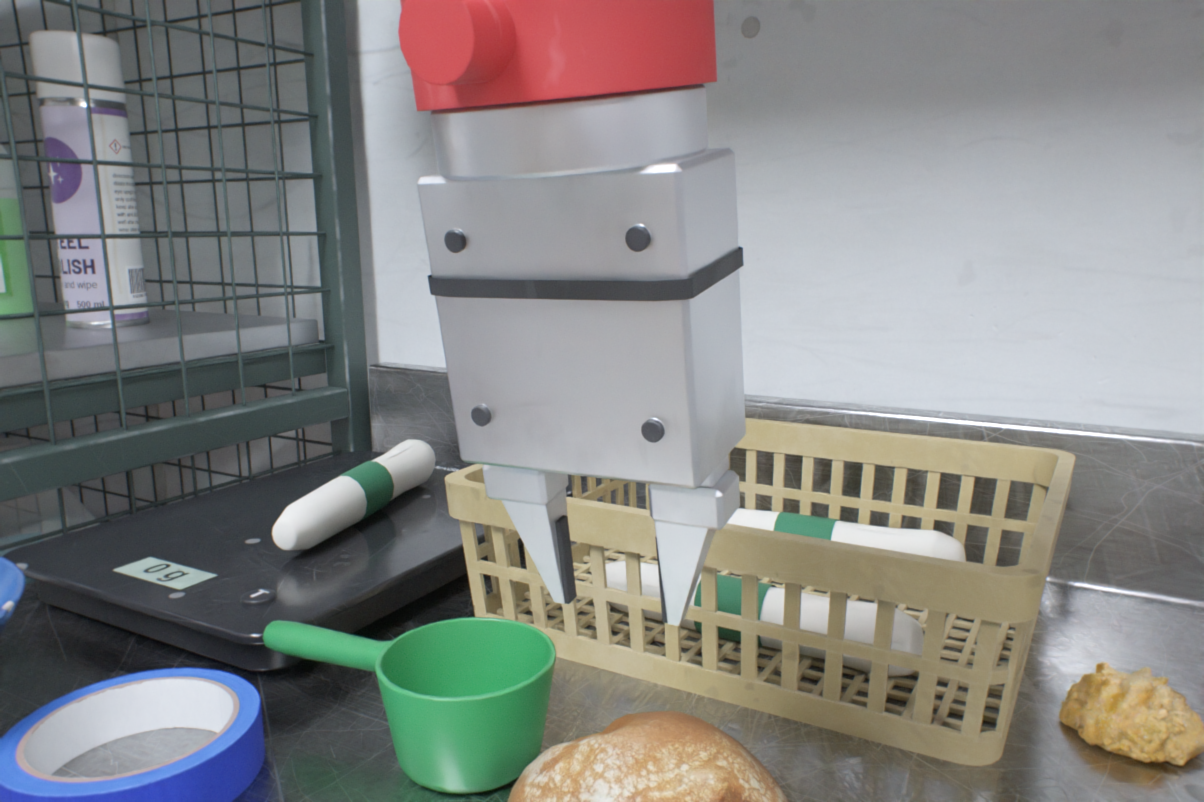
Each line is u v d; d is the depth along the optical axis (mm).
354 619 510
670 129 212
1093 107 568
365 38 834
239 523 614
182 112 970
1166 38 544
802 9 642
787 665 423
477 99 202
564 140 203
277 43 887
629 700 446
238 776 372
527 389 246
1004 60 587
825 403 653
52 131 755
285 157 909
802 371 688
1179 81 545
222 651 476
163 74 974
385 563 539
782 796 304
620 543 447
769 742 410
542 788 293
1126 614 541
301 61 833
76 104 751
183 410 1058
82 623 537
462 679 424
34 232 1081
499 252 235
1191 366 566
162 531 599
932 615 383
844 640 407
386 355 890
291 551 560
